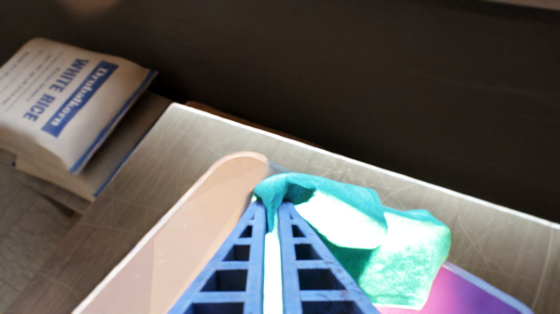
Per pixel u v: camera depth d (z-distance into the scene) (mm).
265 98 1065
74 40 1324
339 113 968
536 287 230
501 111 745
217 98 1178
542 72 651
